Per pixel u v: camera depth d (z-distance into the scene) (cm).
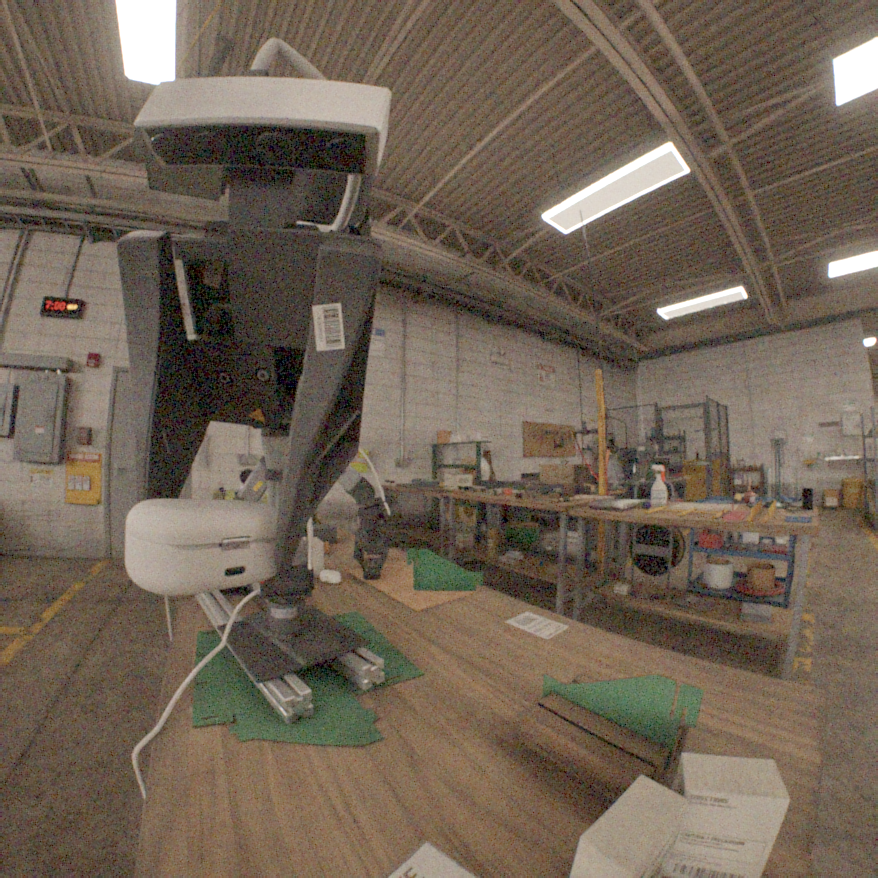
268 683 37.5
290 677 39.4
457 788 26.1
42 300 250.4
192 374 14.2
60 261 260.1
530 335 677.7
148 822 16.2
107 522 284.8
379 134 9.2
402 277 475.9
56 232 254.2
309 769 27.4
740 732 26.0
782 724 24.6
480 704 40.9
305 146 9.5
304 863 16.5
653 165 240.8
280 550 11.4
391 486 436.4
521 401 645.3
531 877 15.7
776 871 10.8
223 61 193.1
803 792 15.8
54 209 249.3
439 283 560.2
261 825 19.3
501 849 18.6
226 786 22.8
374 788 25.8
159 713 30.5
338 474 16.0
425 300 541.6
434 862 14.3
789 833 13.0
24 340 239.8
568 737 28.1
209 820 18.4
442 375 548.5
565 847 18.0
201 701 34.8
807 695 27.3
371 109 8.9
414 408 515.7
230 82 8.0
